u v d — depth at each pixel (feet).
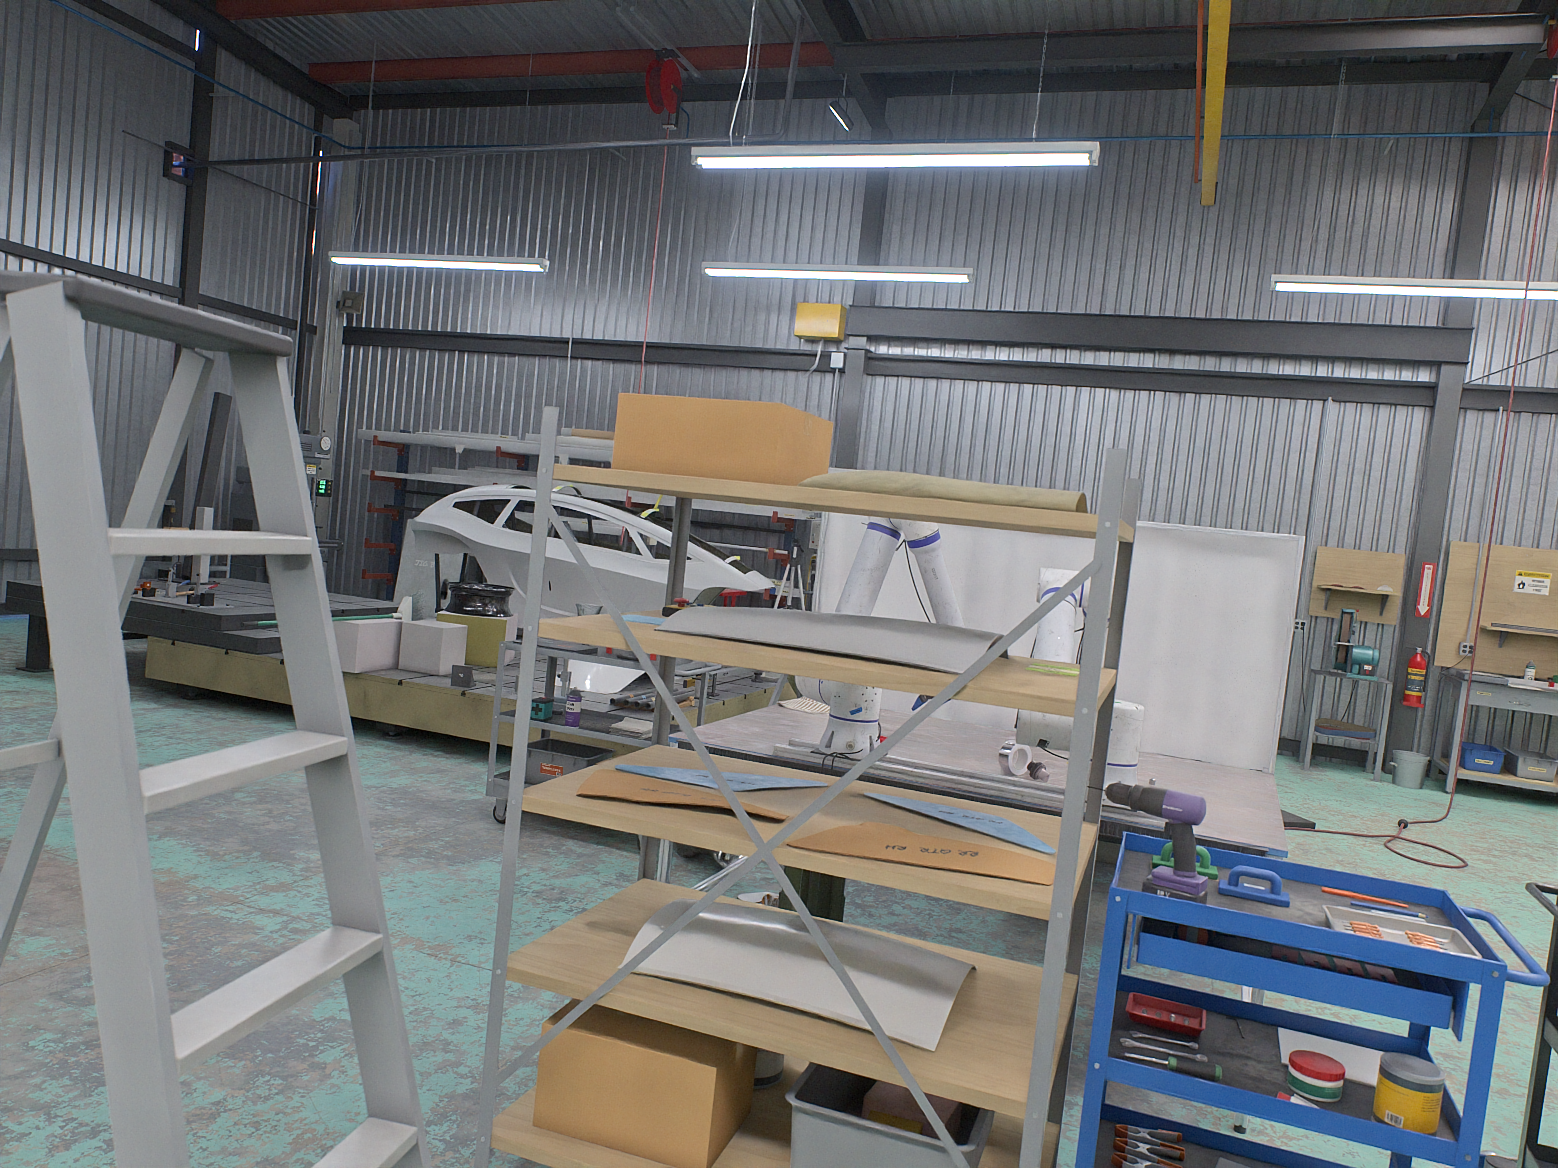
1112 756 10.801
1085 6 30.916
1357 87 31.986
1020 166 35.192
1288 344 32.138
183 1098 9.169
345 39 38.782
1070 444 34.877
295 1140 8.753
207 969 11.558
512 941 13.125
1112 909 7.425
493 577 30.225
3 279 4.340
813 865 7.434
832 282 37.287
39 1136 8.461
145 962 4.209
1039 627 12.037
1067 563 15.085
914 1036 7.683
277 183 40.728
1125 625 14.836
